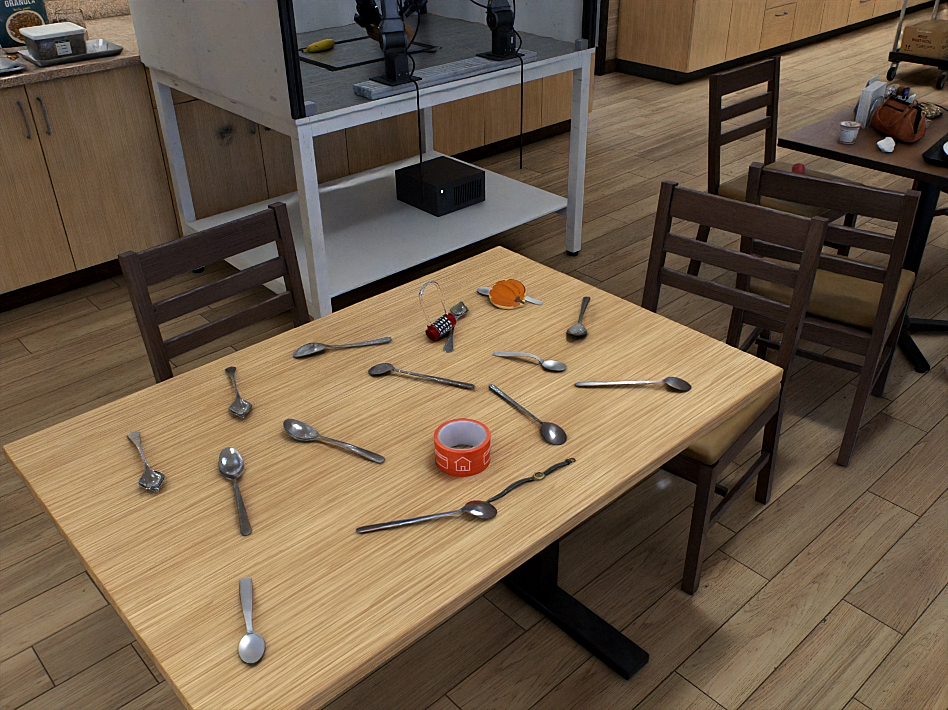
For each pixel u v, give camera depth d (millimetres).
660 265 2328
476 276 2043
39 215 3377
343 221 3647
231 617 1173
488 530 1310
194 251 2023
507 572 1268
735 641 2049
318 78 3074
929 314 3374
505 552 1270
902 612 2116
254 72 2696
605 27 6430
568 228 3821
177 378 1685
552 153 5076
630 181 4664
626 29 6486
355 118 2804
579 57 3403
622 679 1964
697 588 2183
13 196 3286
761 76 3367
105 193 3519
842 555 2283
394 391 1634
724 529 2373
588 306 1908
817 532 2357
